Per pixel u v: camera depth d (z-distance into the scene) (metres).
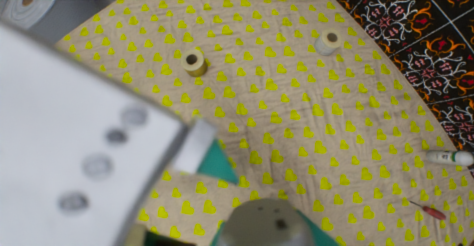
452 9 0.278
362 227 0.405
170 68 0.475
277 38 0.490
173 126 0.050
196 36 0.491
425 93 0.442
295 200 0.418
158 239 0.078
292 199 0.418
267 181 0.425
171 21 0.500
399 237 0.400
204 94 0.462
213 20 0.500
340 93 0.463
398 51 0.444
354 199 0.417
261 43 0.487
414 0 0.335
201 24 0.498
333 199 0.418
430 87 0.420
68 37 0.495
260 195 0.420
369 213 0.411
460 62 0.321
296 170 0.430
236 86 0.466
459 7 0.264
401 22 0.391
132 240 0.070
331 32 0.439
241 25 0.497
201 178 0.426
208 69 0.474
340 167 0.430
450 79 0.361
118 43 0.489
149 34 0.493
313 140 0.442
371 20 0.458
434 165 0.429
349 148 0.438
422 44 0.377
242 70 0.473
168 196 0.419
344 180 0.425
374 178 0.425
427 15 0.330
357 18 0.491
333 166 0.431
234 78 0.469
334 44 0.434
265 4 0.510
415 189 0.419
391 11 0.395
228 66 0.475
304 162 0.433
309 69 0.474
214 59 0.479
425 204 0.412
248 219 0.094
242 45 0.486
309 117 0.452
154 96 0.461
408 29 0.386
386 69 0.476
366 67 0.476
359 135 0.444
